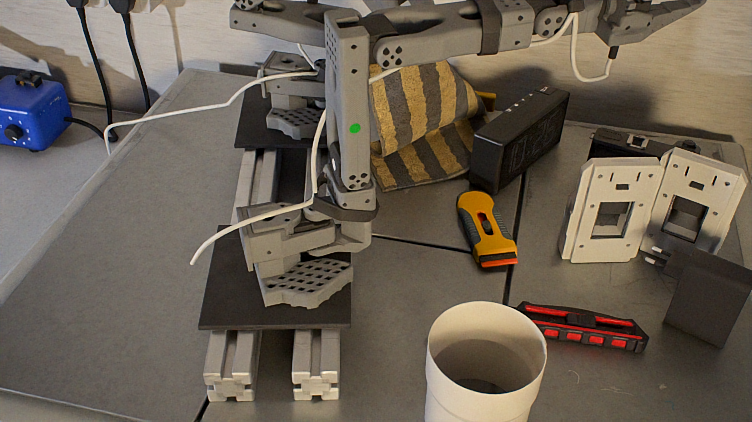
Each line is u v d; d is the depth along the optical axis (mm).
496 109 1092
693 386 675
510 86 1063
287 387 668
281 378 676
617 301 752
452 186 890
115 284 762
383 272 779
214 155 931
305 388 645
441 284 767
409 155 929
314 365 645
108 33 1171
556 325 704
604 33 642
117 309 736
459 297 754
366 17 586
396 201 867
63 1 1153
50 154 1145
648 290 764
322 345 653
